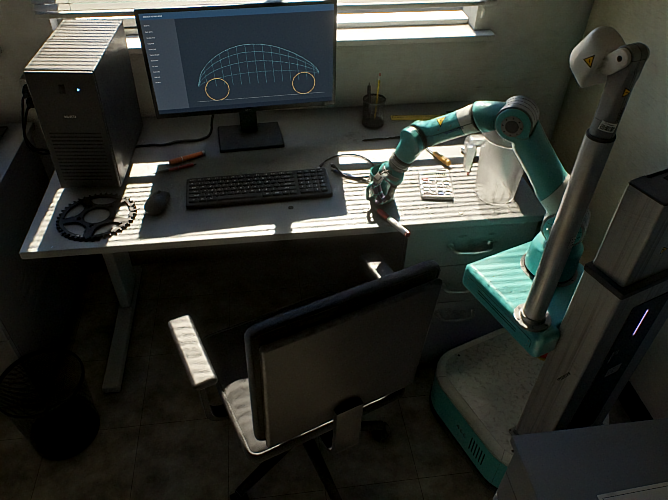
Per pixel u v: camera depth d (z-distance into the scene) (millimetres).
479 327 2002
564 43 2109
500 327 2018
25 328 1857
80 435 1813
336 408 1294
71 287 2306
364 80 2101
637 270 1133
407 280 1118
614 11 1907
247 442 1404
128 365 2124
